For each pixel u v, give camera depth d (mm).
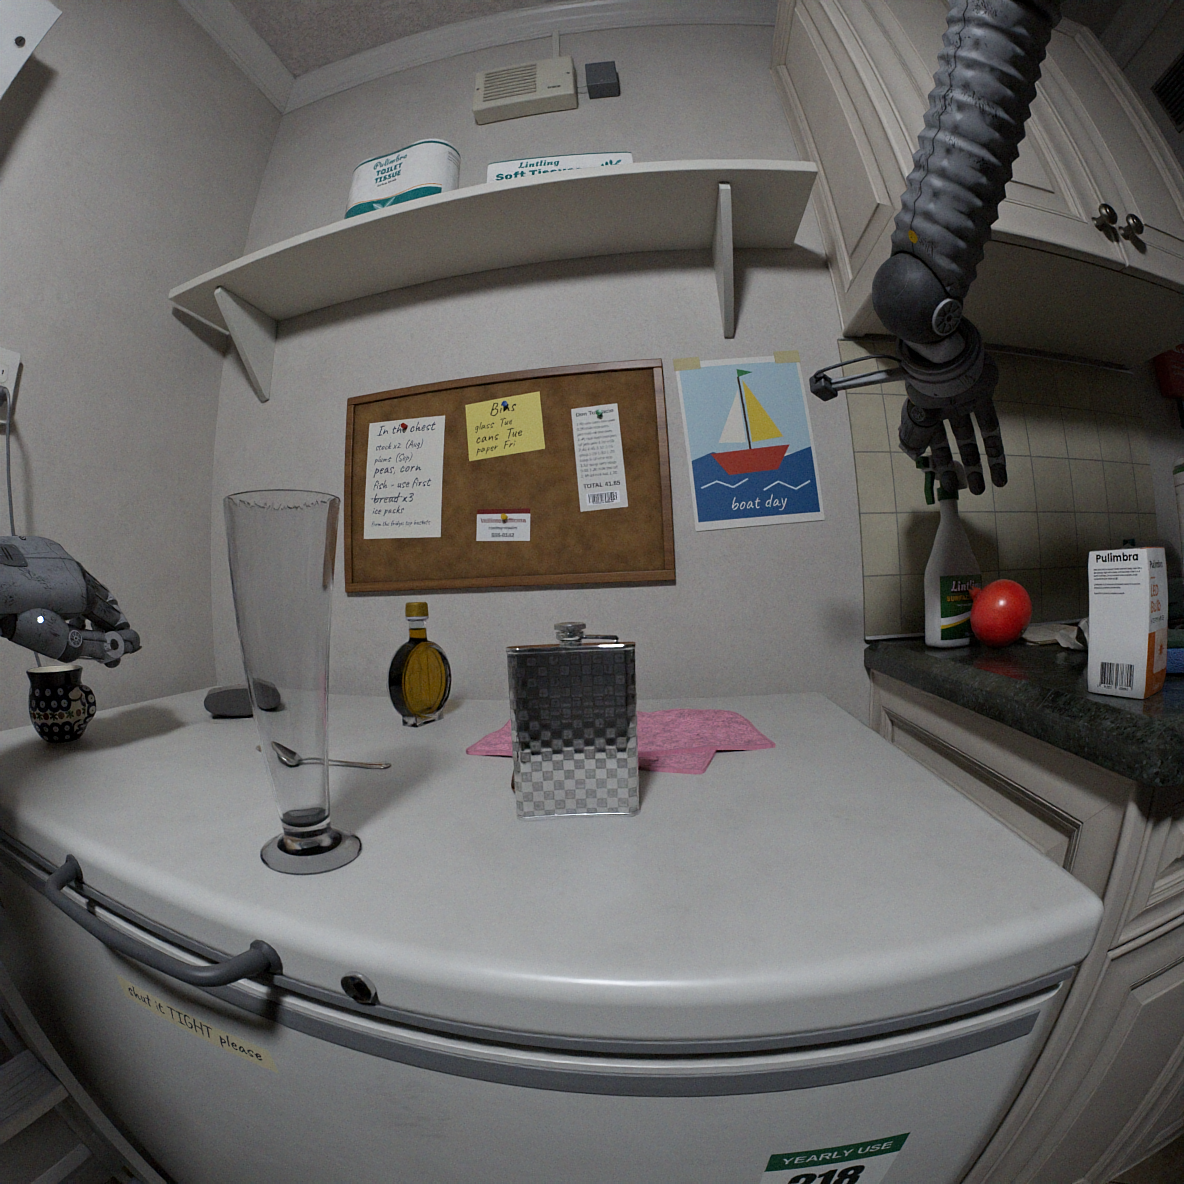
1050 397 729
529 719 367
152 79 554
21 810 261
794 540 816
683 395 841
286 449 953
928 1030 170
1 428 479
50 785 317
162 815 315
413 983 199
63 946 260
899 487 781
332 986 206
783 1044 173
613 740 368
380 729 625
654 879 275
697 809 370
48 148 407
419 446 898
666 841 323
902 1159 162
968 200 269
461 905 251
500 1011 193
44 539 373
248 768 449
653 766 463
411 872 284
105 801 316
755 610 825
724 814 357
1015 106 202
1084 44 373
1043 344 695
